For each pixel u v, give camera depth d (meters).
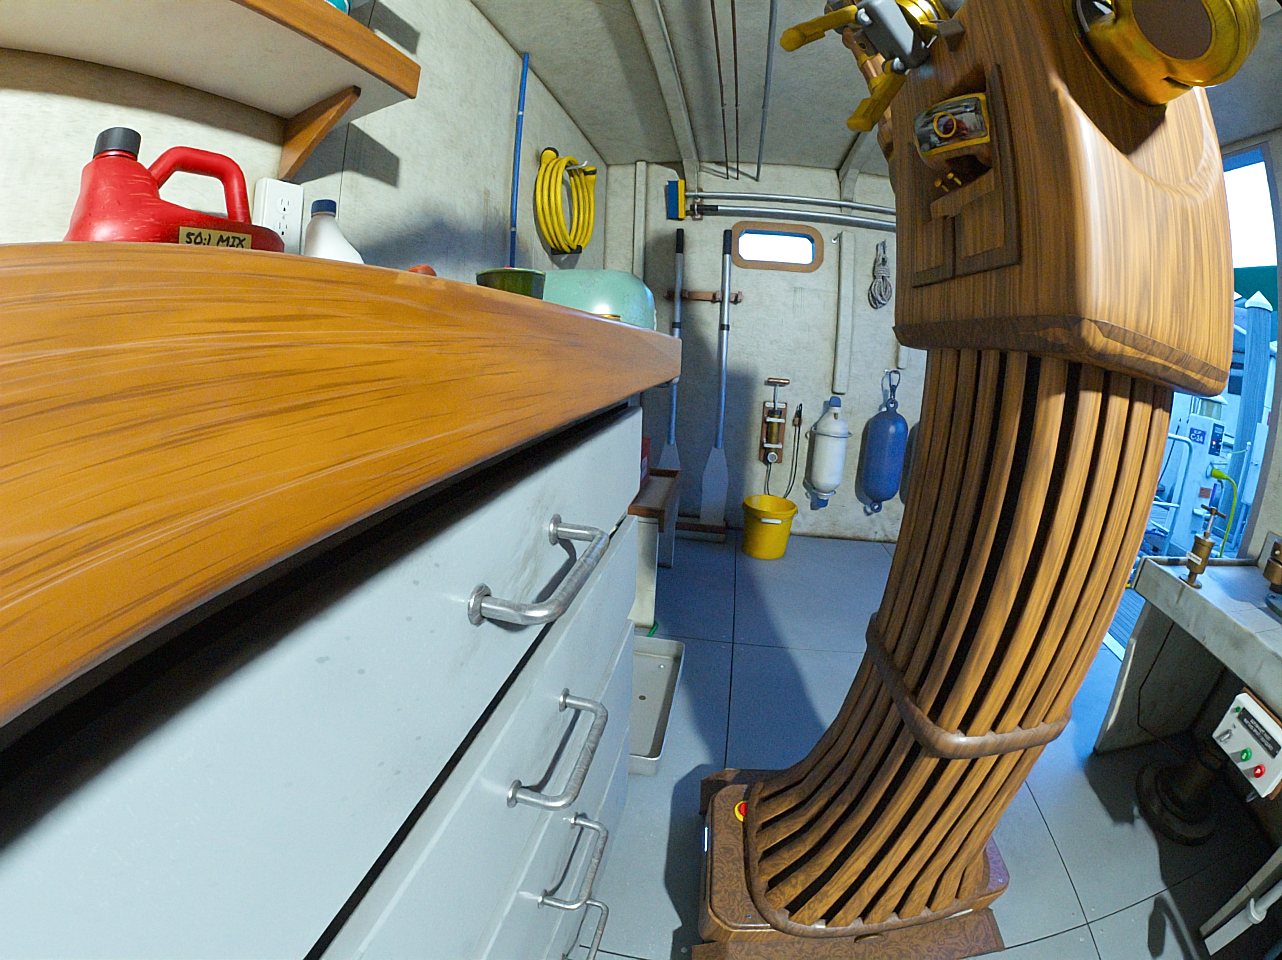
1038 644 0.286
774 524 2.005
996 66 0.185
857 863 0.391
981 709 0.308
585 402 0.200
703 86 1.230
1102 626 0.268
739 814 0.631
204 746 0.066
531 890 0.277
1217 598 0.411
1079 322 0.187
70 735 0.093
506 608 0.197
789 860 0.479
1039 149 0.180
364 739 0.124
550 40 0.964
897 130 0.388
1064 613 0.269
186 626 0.078
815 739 1.010
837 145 1.537
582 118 1.511
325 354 0.062
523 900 0.260
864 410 2.104
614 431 0.434
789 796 0.581
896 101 0.371
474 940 0.180
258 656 0.087
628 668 0.634
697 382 2.263
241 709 0.079
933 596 0.416
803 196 1.882
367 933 0.105
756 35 0.895
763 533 2.033
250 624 0.094
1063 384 0.235
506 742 0.238
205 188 0.366
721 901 0.474
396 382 0.081
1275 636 0.239
